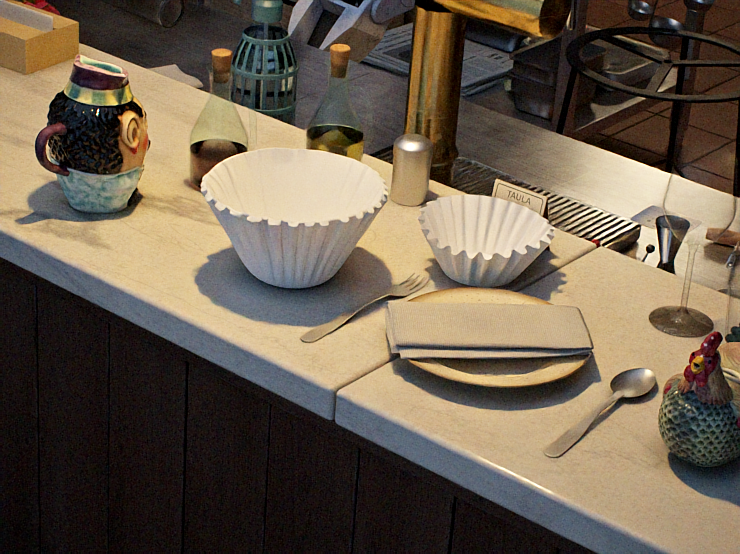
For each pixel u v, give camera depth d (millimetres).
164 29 3111
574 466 1746
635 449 1780
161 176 2266
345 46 2228
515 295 2004
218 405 2468
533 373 1868
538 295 2053
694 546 1643
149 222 2149
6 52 2539
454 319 1923
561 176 2679
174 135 2381
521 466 1740
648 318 2022
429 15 2282
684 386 1722
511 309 1948
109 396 2618
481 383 1832
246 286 2024
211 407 2478
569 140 2801
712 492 1723
